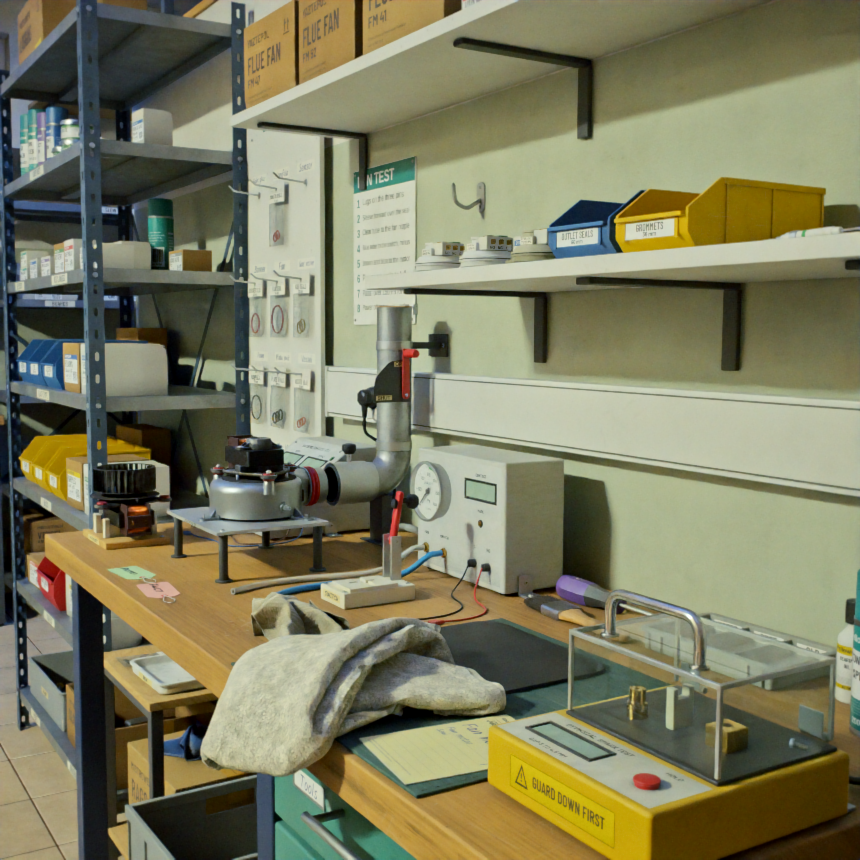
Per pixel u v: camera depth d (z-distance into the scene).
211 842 2.025
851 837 0.794
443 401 1.808
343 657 0.988
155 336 3.040
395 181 1.983
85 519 2.522
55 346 2.881
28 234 4.939
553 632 1.298
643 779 0.732
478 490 1.503
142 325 3.374
